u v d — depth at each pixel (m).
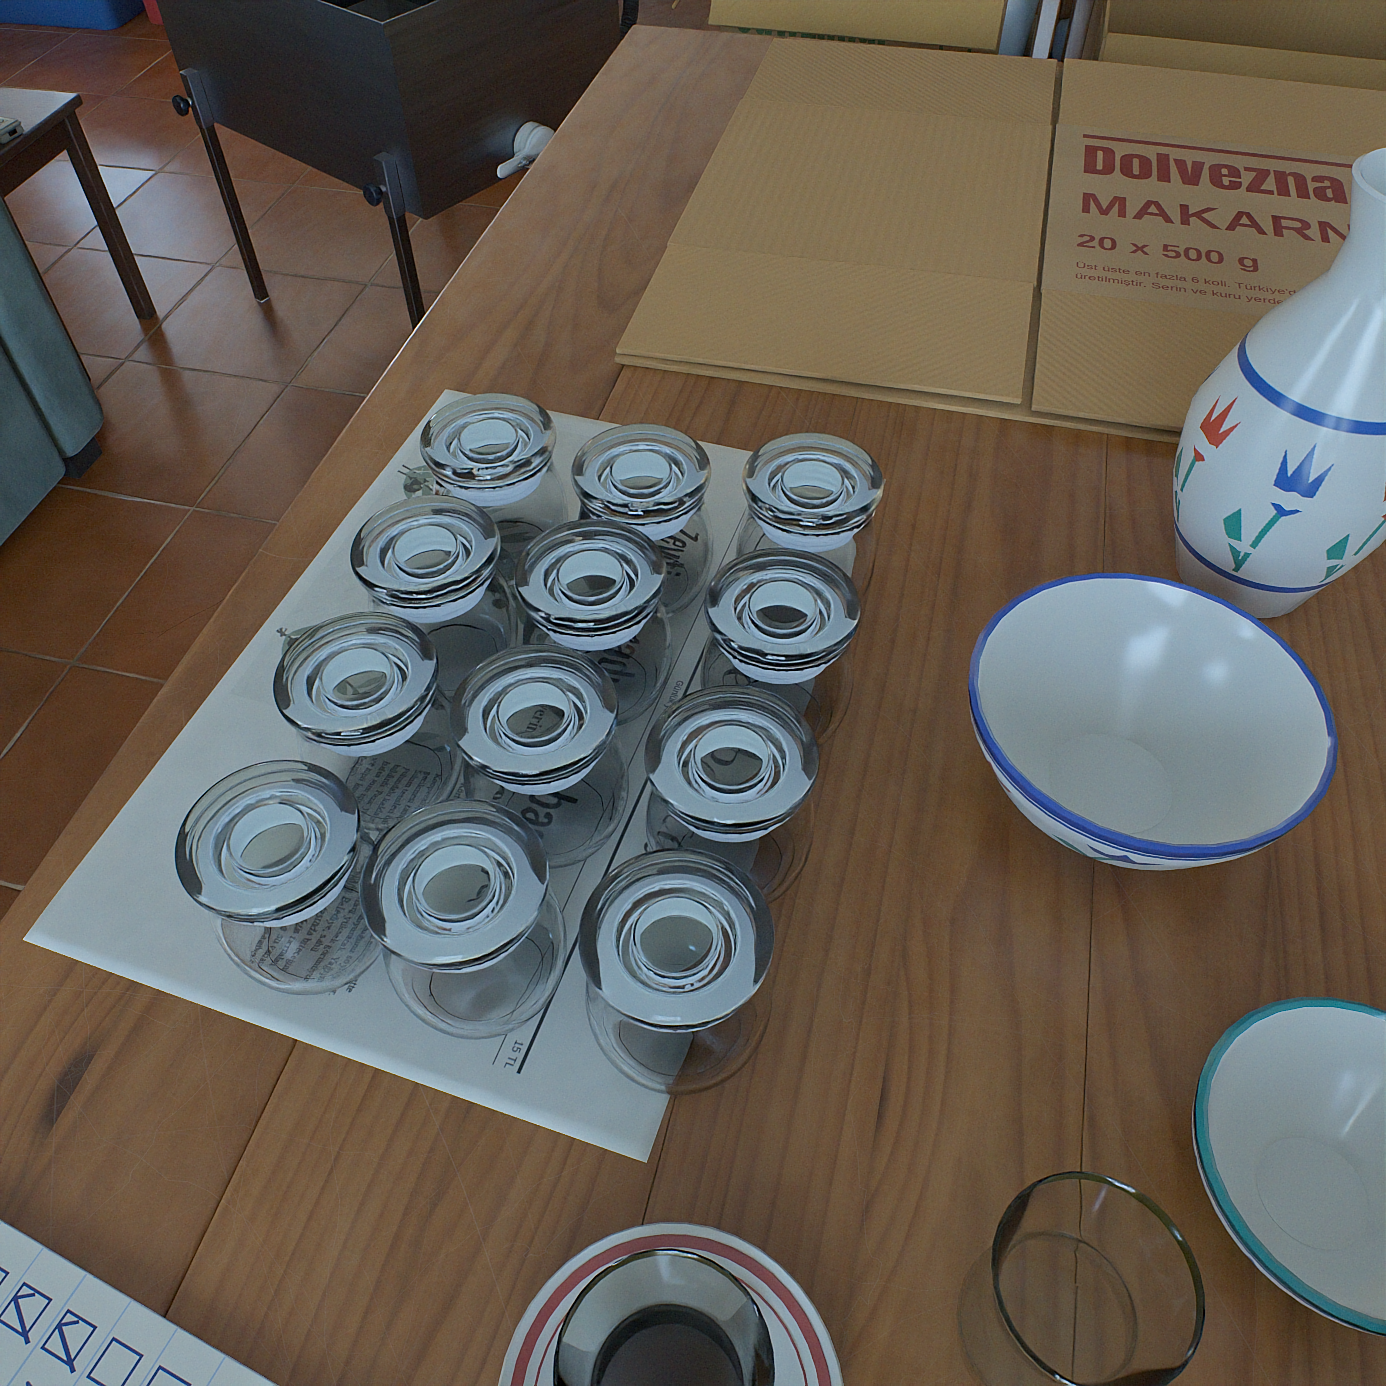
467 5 1.544
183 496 1.793
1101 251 0.785
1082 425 0.678
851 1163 0.414
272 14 1.609
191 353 2.041
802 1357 0.363
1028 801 0.446
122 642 1.597
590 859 0.496
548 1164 0.415
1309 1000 0.399
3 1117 0.428
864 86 0.963
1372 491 0.487
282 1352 0.377
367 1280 0.391
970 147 0.887
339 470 0.665
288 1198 0.408
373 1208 0.406
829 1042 0.443
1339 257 0.464
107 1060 0.442
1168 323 0.729
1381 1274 0.373
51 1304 0.380
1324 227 0.804
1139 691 0.527
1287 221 0.810
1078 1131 0.420
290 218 2.343
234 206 2.002
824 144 0.897
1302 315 0.478
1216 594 0.572
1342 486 0.487
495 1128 0.424
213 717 0.549
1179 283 0.759
